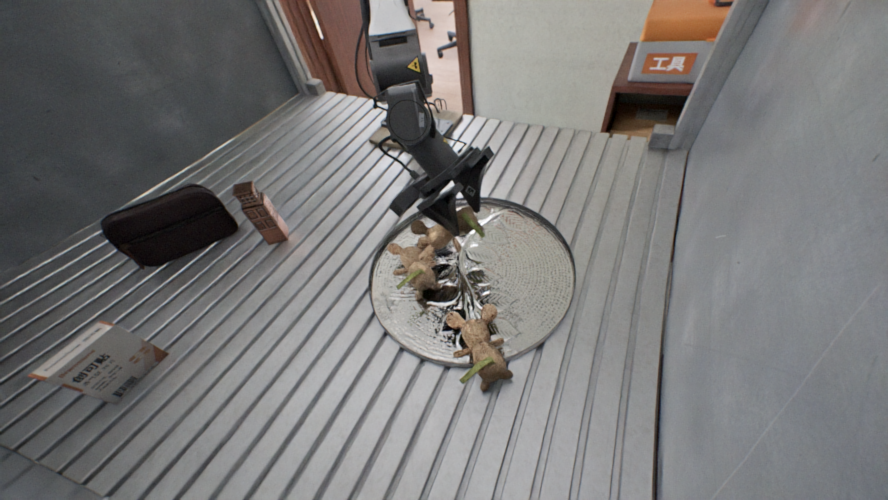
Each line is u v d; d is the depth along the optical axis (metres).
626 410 0.507
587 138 0.918
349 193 0.881
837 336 0.227
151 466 0.527
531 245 0.707
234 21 1.016
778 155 0.374
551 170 0.852
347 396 0.563
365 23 0.597
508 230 0.739
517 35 1.592
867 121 0.268
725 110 0.643
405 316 0.629
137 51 0.865
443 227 0.622
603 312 0.601
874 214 0.230
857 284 0.224
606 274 0.648
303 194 0.880
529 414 0.510
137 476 0.522
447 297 0.644
